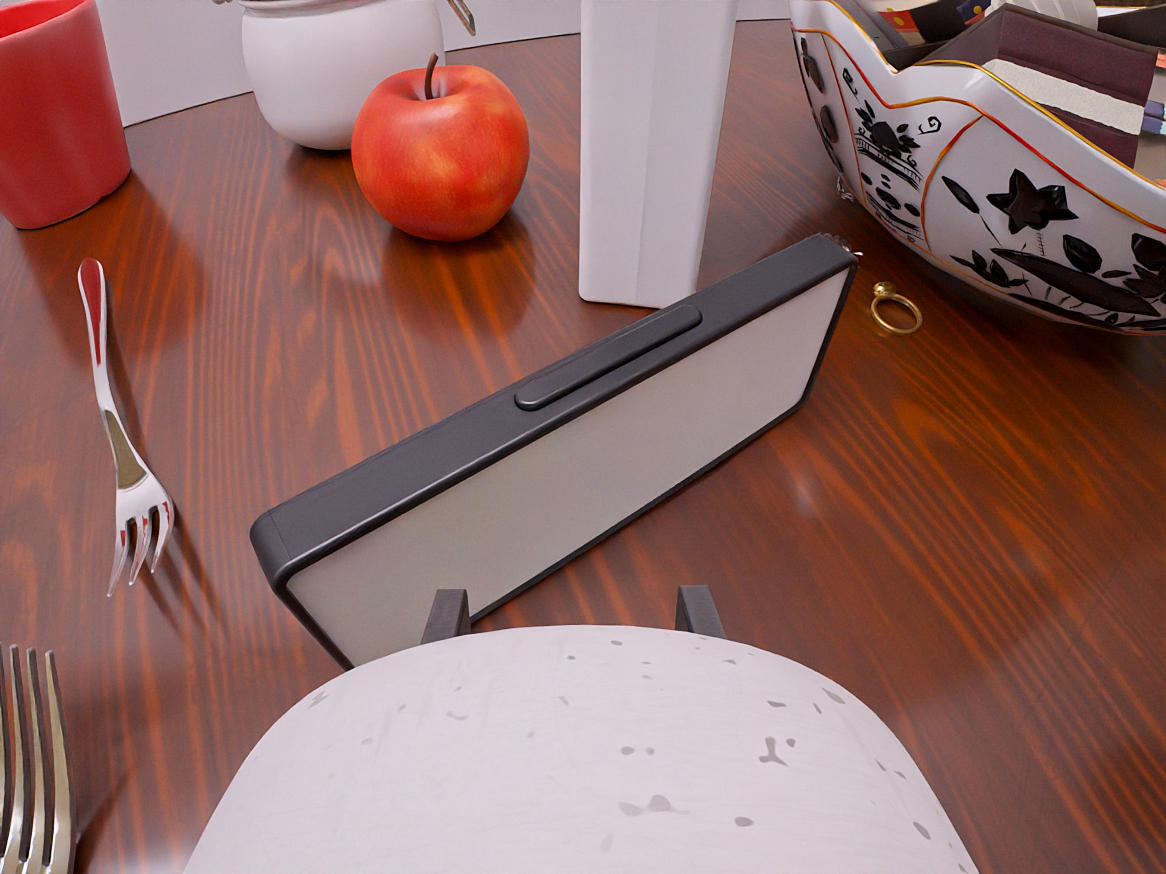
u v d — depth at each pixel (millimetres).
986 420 191
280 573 95
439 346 213
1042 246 162
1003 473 177
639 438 142
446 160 212
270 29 250
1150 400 197
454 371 205
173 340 217
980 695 134
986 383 202
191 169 309
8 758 110
